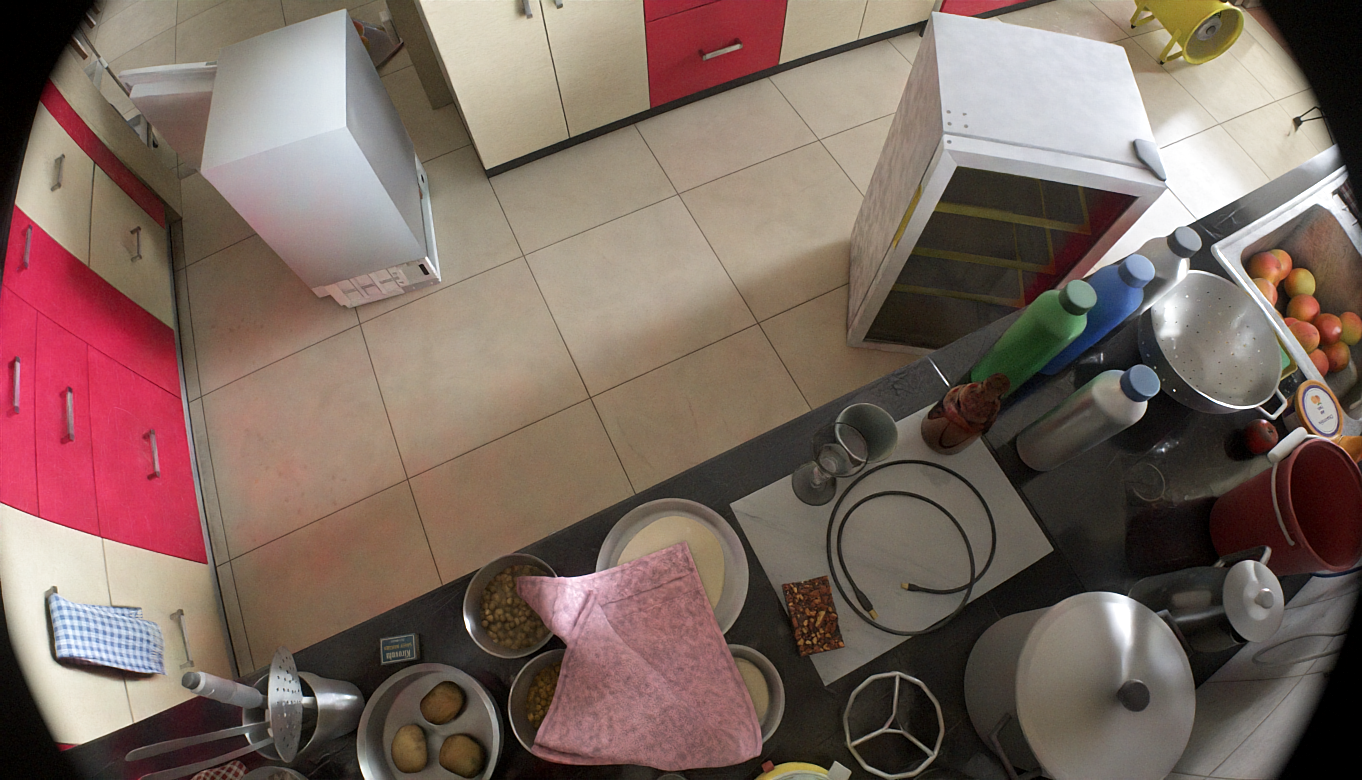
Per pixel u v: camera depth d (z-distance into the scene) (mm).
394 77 2489
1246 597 643
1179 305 968
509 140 2072
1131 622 653
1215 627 667
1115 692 613
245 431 1880
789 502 896
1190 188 2213
